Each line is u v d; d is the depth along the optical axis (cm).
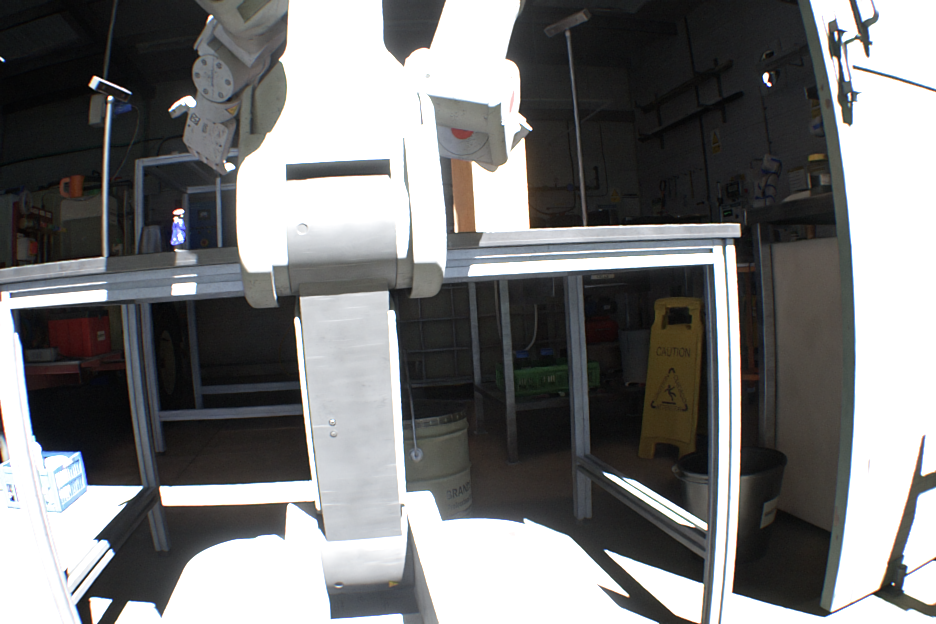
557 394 284.9
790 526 170.7
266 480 264.1
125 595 142.6
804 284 164.4
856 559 112.7
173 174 641.8
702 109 561.9
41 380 270.5
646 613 134.1
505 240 106.4
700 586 143.5
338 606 95.5
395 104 75.1
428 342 439.5
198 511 220.3
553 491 233.9
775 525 173.8
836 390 152.2
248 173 69.3
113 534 130.9
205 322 651.1
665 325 273.1
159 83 635.5
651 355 270.2
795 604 123.6
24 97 583.9
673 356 261.0
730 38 519.0
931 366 116.4
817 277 158.5
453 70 74.8
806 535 161.5
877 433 113.1
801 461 167.0
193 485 254.6
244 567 81.1
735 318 115.2
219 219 312.2
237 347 657.7
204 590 72.6
